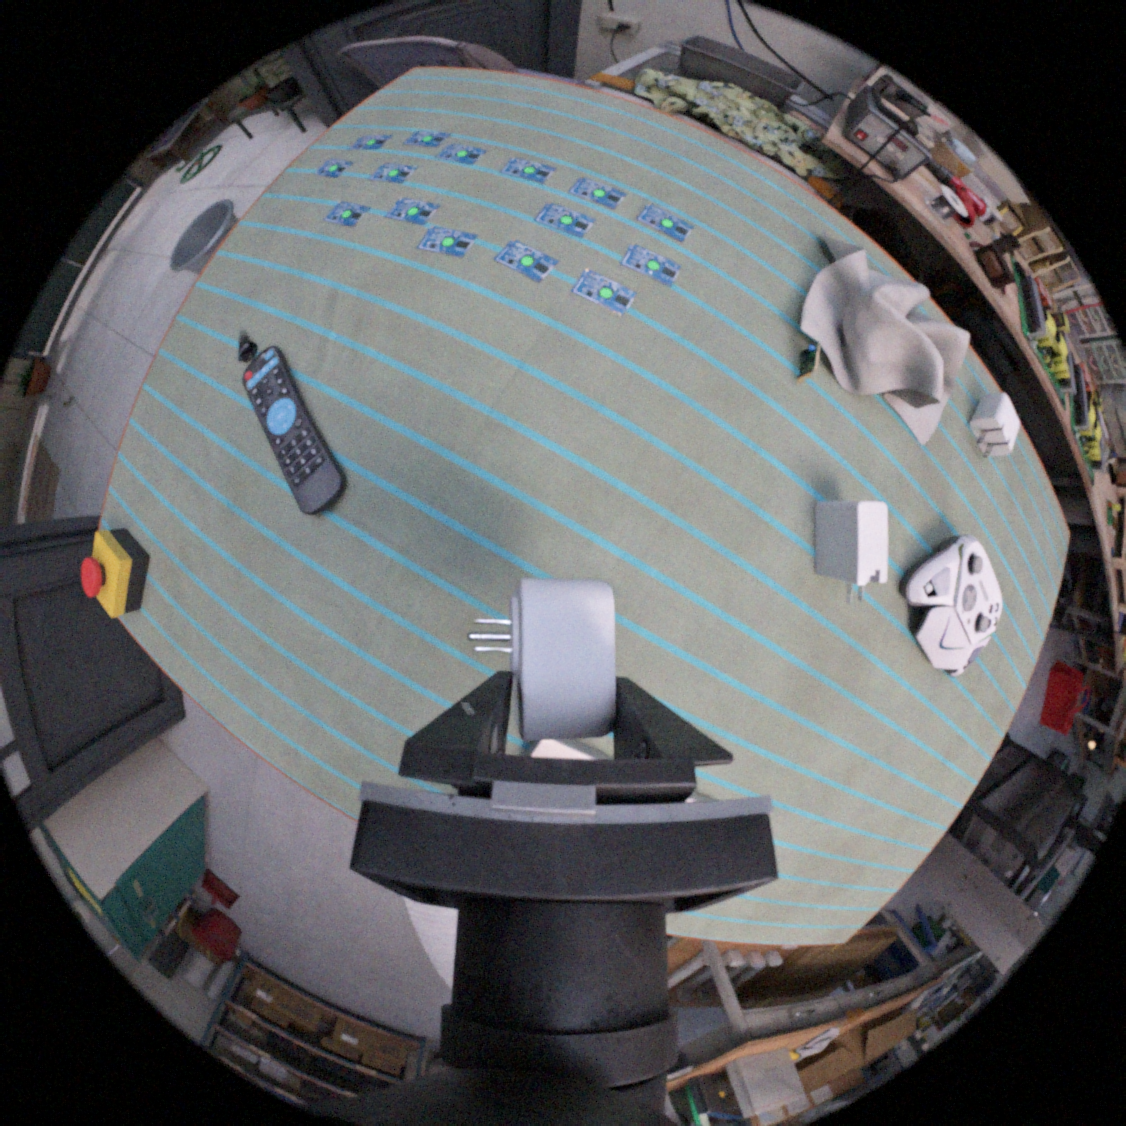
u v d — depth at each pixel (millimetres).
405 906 1263
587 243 303
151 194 716
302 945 1311
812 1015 619
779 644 353
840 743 372
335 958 1323
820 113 427
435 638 340
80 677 578
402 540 329
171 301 920
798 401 327
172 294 915
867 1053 374
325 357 305
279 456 296
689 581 343
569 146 284
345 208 281
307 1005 1263
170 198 776
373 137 264
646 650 348
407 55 255
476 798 93
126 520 308
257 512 319
